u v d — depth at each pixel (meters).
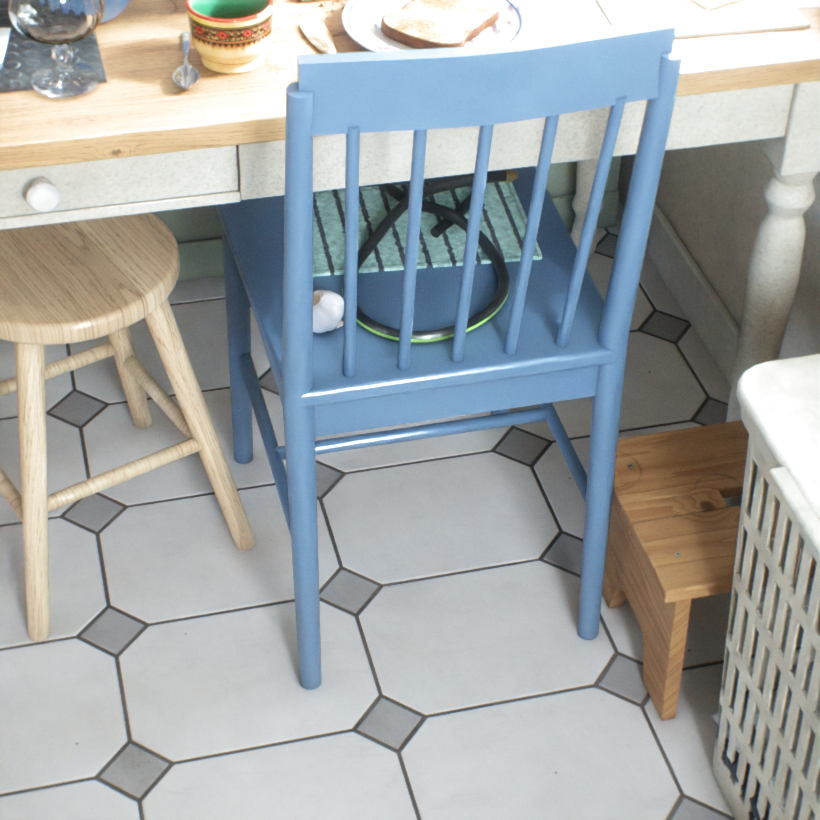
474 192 1.693
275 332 1.921
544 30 1.876
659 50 1.625
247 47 1.756
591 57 1.601
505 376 1.894
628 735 2.059
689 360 2.638
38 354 1.977
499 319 1.951
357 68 1.550
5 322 1.935
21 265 2.026
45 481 2.059
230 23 1.731
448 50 1.566
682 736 2.060
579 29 1.879
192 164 1.785
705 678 2.133
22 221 1.779
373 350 1.900
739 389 1.671
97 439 2.460
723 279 2.586
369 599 2.228
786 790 1.804
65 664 2.126
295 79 1.777
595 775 2.011
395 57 1.553
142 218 2.106
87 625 2.181
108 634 2.167
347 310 1.779
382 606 2.216
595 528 2.067
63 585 2.232
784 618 1.695
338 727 2.058
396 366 1.878
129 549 2.287
